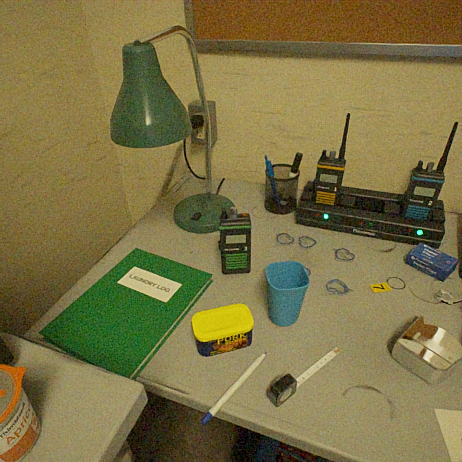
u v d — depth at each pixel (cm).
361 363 54.7
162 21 89.3
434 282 67.7
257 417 48.8
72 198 104.9
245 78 89.8
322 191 81.0
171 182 118.1
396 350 53.7
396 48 73.4
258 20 80.2
